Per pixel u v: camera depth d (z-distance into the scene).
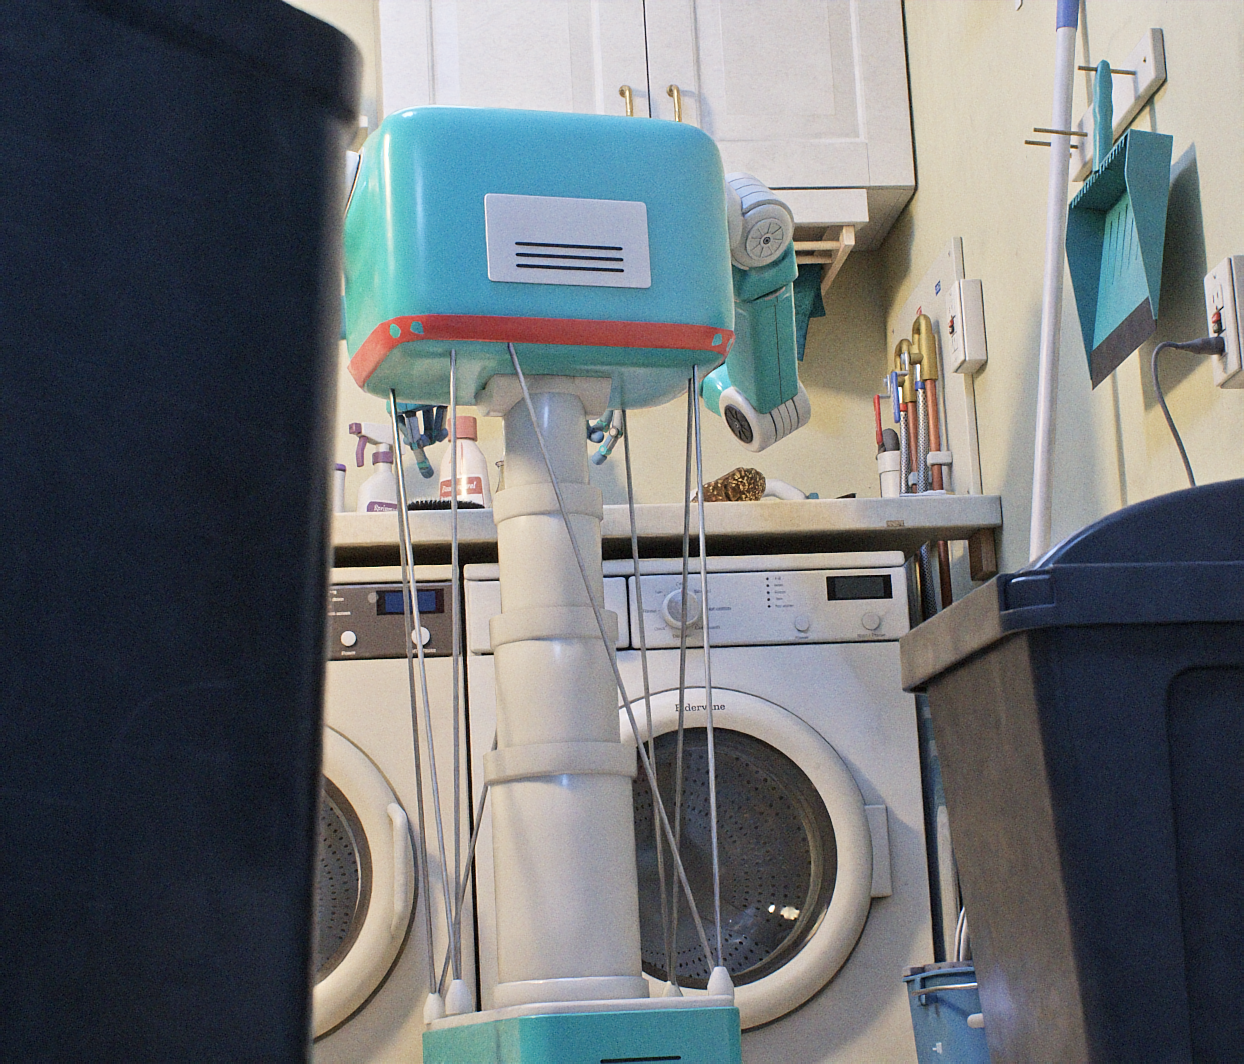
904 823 3.602
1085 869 1.604
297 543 0.857
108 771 0.773
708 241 3.108
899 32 4.170
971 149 3.796
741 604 3.637
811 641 3.640
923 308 4.055
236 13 0.851
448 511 3.600
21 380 0.759
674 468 4.316
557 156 3.068
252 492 0.840
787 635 3.635
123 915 0.772
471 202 3.021
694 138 3.136
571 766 2.958
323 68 0.887
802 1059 3.522
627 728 3.541
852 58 4.161
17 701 0.745
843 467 4.347
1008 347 3.626
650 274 3.068
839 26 4.167
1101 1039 1.592
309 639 0.859
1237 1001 1.622
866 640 3.651
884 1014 3.546
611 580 3.625
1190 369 2.877
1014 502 3.618
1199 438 2.854
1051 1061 1.664
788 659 3.632
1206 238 2.814
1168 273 2.941
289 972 0.833
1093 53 3.197
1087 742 1.616
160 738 0.793
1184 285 2.889
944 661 1.746
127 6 0.809
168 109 0.825
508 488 3.088
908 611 3.663
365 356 3.079
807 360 4.378
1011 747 1.681
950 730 1.800
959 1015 2.794
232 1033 0.807
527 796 2.966
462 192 3.021
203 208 0.834
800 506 3.653
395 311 2.983
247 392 0.843
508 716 3.012
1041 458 3.098
